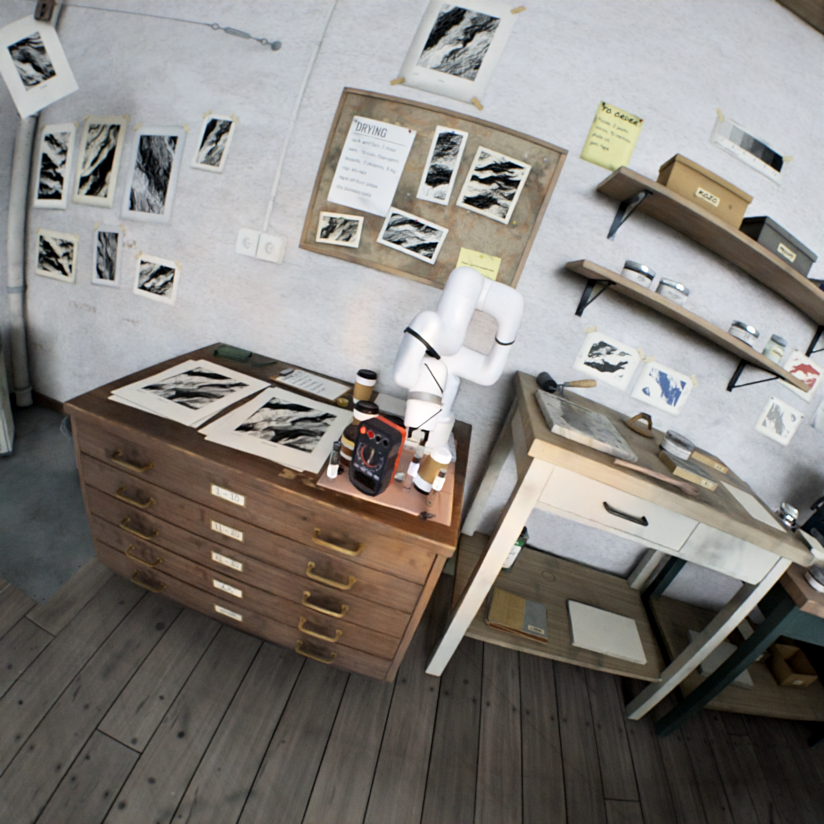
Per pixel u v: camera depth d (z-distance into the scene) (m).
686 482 0.938
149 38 0.806
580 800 0.995
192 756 0.780
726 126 0.873
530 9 0.778
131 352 1.439
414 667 1.251
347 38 0.860
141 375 0.974
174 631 1.036
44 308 1.352
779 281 0.974
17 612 0.821
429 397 0.869
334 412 1.157
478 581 1.035
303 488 0.817
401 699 1.137
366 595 0.927
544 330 1.286
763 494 1.473
